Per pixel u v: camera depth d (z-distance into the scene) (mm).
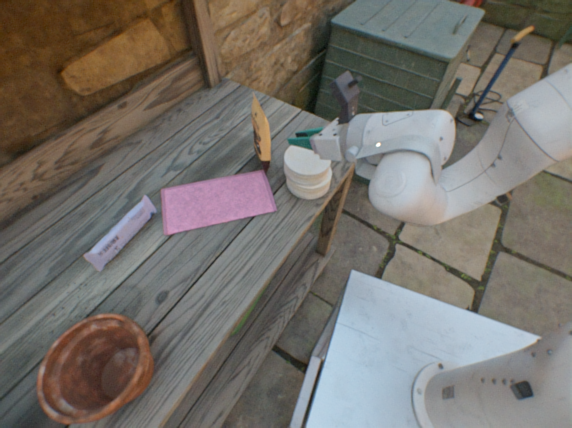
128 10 674
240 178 694
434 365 466
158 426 429
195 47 824
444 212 418
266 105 863
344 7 1534
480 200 395
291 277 1210
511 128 307
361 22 1278
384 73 1320
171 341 493
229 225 625
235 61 1050
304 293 1173
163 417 434
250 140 776
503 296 1433
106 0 622
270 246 599
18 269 559
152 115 804
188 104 858
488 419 305
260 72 1192
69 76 627
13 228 609
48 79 602
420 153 358
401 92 1333
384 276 1478
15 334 494
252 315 1120
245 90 903
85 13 603
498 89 2439
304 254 1271
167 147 755
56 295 532
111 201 654
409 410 440
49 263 567
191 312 521
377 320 513
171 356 480
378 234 1617
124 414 435
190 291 542
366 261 1522
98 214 634
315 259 1259
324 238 1157
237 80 1091
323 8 1371
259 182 688
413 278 1476
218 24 899
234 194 666
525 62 2697
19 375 460
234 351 1047
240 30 990
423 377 456
